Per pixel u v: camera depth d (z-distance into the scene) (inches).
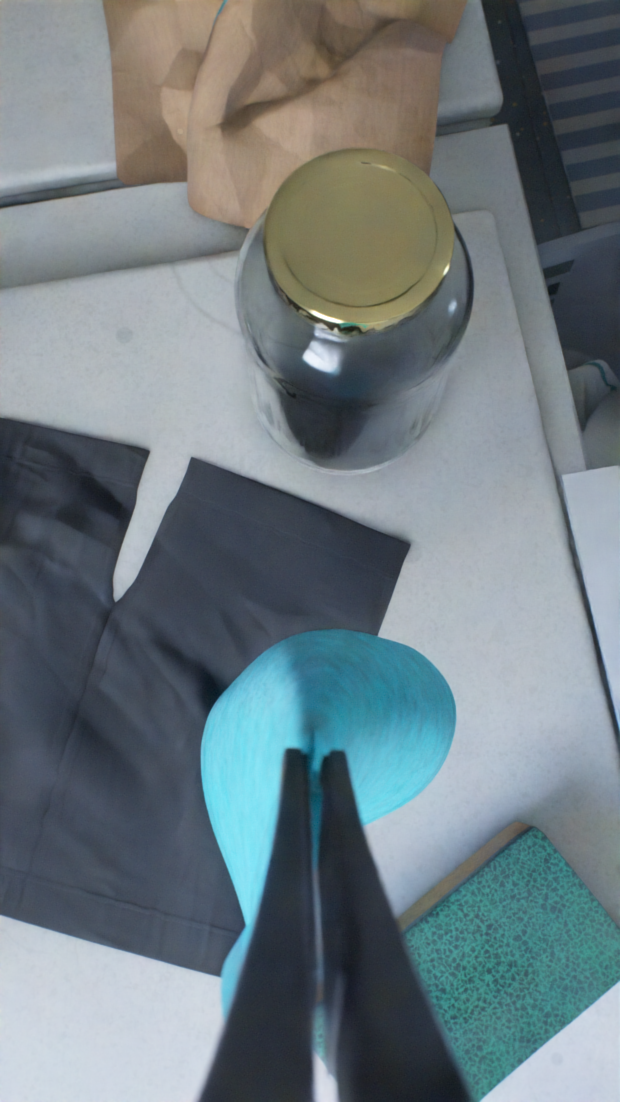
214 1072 4.40
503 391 21.47
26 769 19.90
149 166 23.53
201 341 21.75
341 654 10.51
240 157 22.01
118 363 21.66
